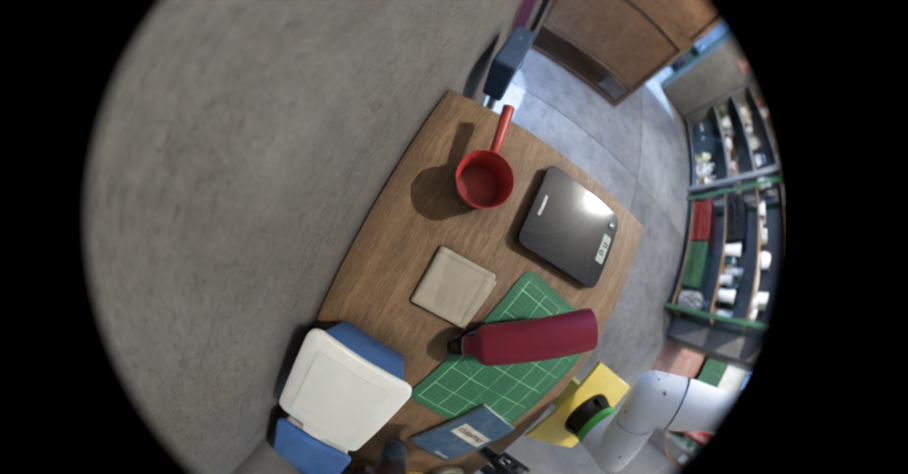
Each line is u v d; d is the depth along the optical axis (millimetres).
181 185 55
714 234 835
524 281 356
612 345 1144
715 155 897
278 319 216
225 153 78
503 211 368
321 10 74
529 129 1272
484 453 201
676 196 1235
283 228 166
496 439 315
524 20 1102
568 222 348
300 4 60
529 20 1076
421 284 352
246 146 91
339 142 185
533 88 1300
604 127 1280
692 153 1169
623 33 656
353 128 194
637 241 361
